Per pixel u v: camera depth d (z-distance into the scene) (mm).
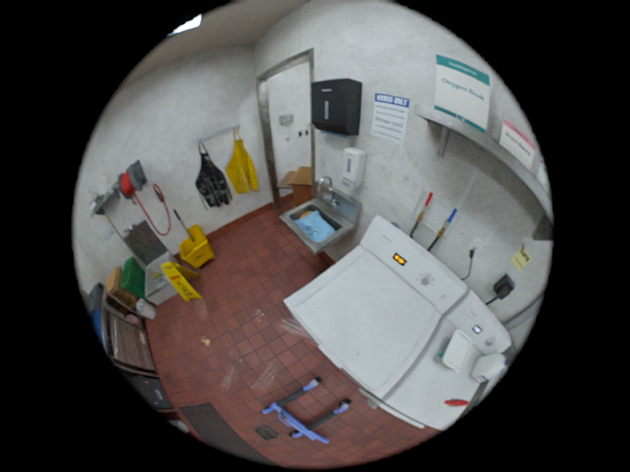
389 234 751
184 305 1313
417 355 406
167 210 1243
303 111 1853
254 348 1114
